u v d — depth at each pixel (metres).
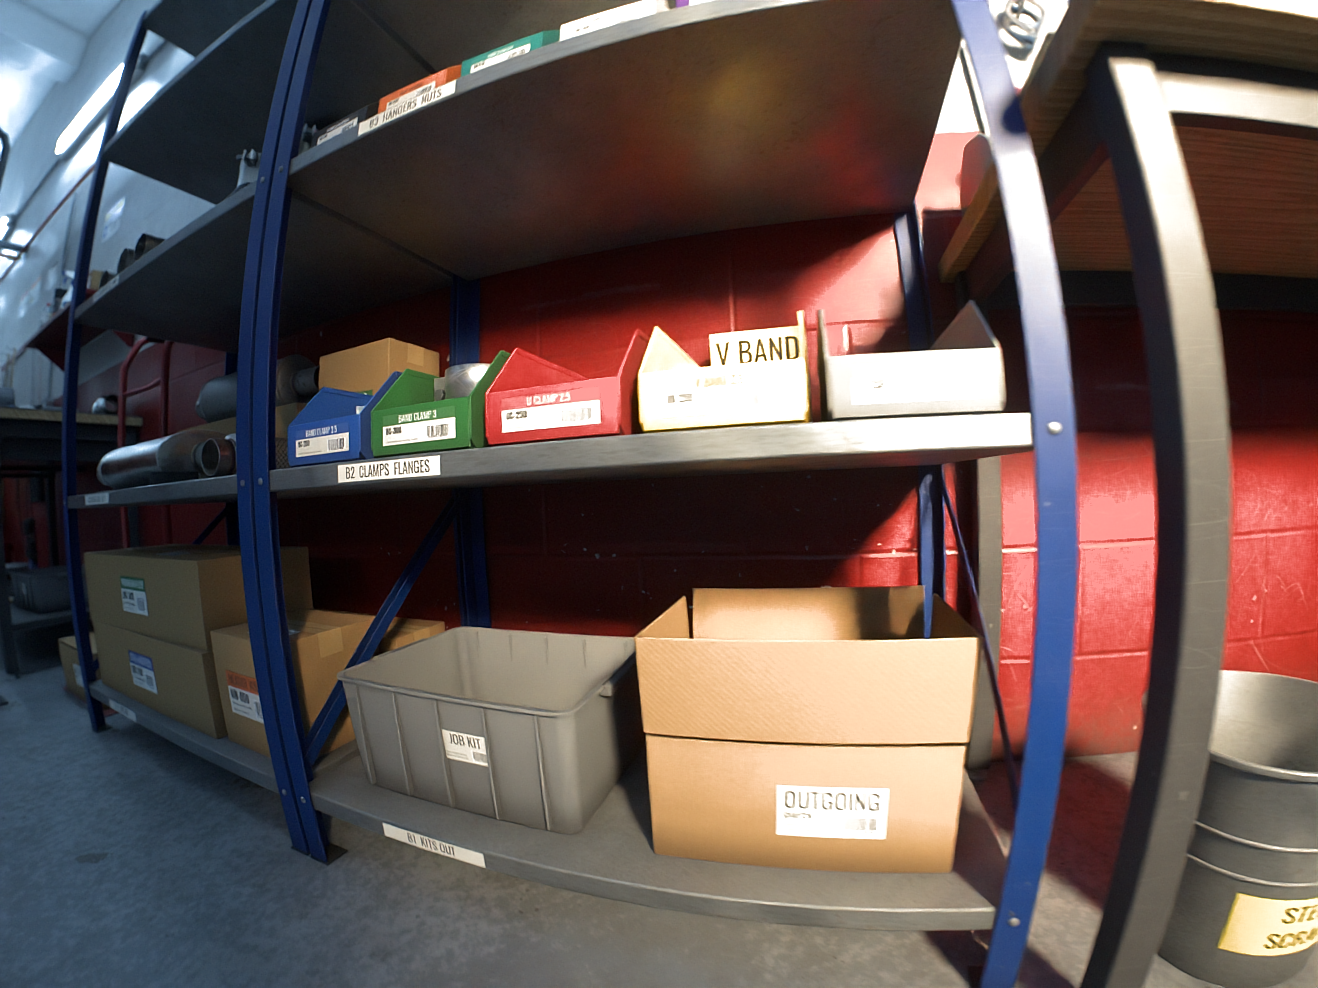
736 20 0.428
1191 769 0.272
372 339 1.159
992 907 0.378
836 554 0.891
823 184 0.751
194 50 0.987
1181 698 0.276
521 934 0.512
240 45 0.693
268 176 0.595
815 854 0.473
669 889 0.461
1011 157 0.358
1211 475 0.270
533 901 0.571
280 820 0.681
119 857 0.498
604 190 0.758
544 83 0.508
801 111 0.575
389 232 0.805
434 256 0.924
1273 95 0.238
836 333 0.881
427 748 0.598
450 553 1.104
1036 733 0.366
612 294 0.989
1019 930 0.364
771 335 0.809
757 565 0.928
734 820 0.495
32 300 2.074
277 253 0.587
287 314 1.092
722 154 0.674
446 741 0.587
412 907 0.538
